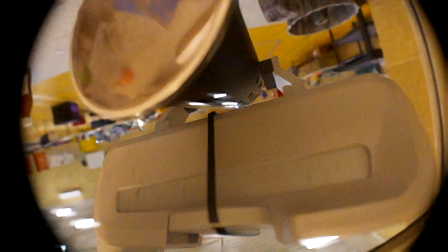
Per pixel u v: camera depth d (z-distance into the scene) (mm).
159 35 64
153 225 93
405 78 549
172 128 126
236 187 91
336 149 82
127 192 115
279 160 88
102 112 71
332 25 734
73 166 16085
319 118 91
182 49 60
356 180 74
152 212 98
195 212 75
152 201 105
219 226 71
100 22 78
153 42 65
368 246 5547
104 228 103
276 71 130
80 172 16184
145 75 65
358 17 1912
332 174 79
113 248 109
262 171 91
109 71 71
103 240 100
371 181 69
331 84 99
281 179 86
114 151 136
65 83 2997
